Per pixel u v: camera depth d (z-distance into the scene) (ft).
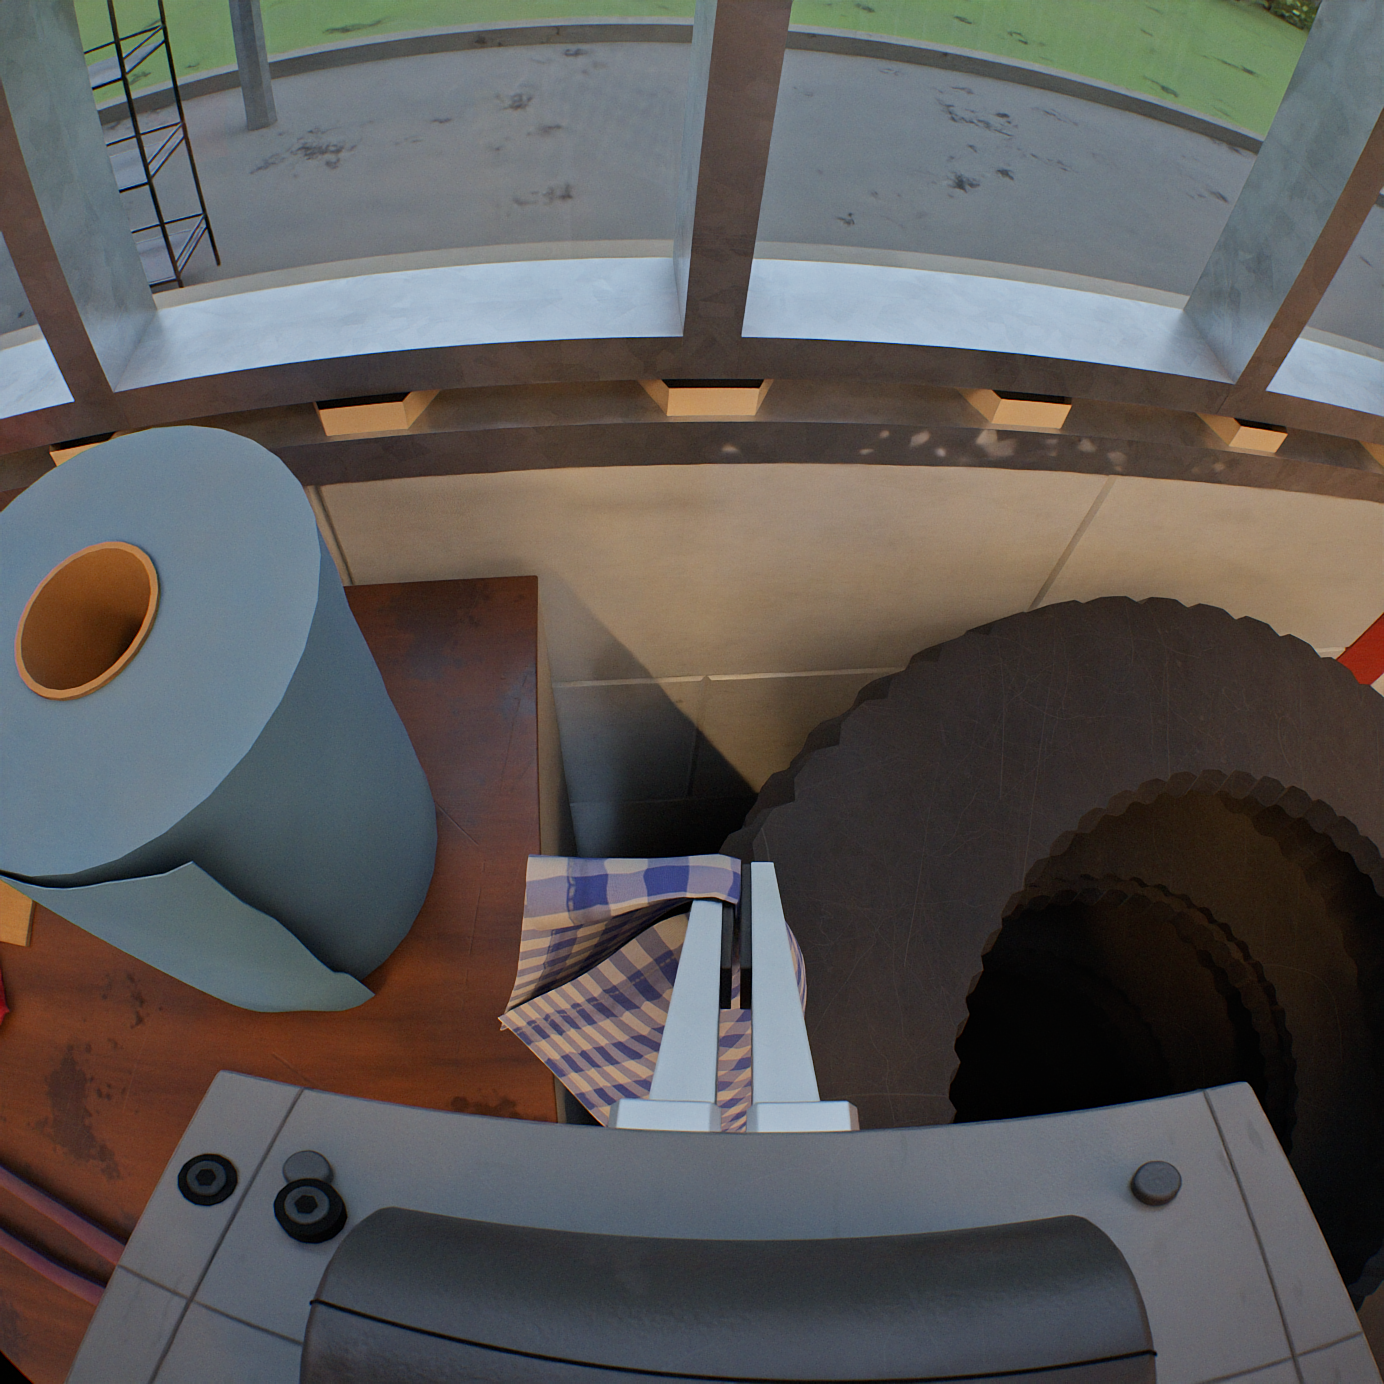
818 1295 0.187
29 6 0.660
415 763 1.360
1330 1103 1.850
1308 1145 1.793
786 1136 0.300
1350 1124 1.805
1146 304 1.690
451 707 1.605
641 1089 0.823
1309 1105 1.858
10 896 1.263
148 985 1.253
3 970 1.196
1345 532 2.024
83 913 0.732
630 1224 0.260
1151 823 2.273
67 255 1.024
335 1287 0.174
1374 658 2.769
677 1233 0.257
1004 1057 4.089
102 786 0.727
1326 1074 1.899
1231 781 1.703
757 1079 0.394
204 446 0.964
